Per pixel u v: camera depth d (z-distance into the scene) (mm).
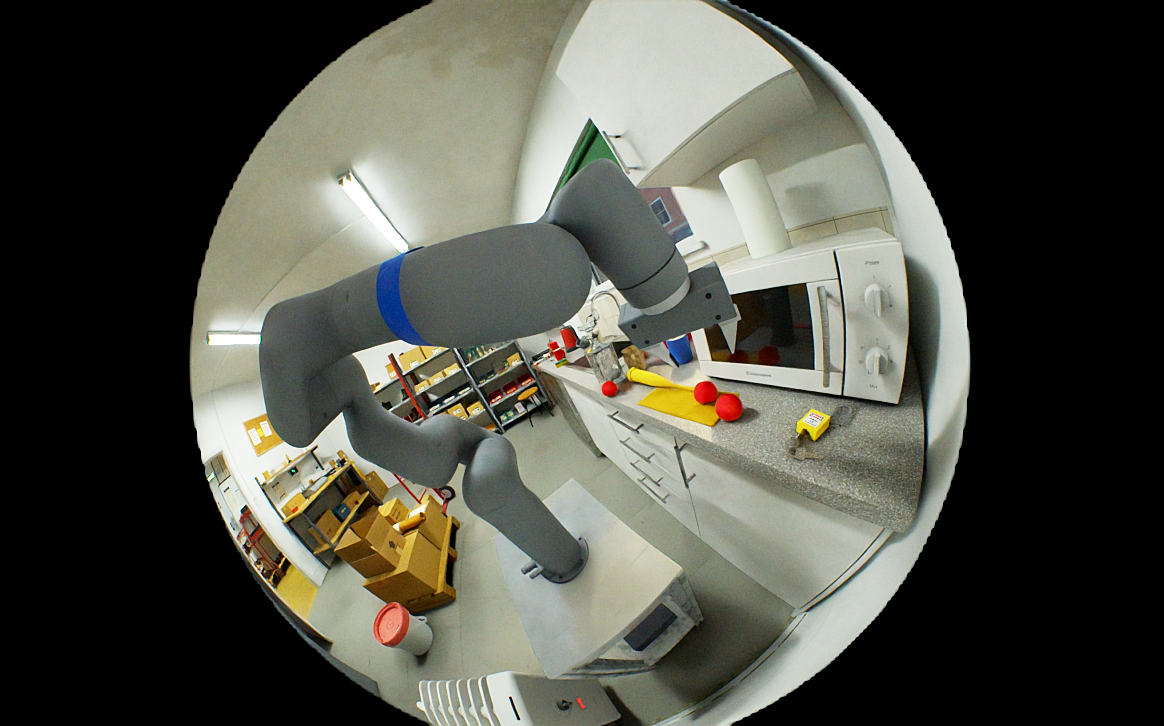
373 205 979
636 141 418
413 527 1103
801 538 232
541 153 1180
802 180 300
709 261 725
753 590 444
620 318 256
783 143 273
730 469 381
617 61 253
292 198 391
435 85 450
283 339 82
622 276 180
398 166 853
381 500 2424
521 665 416
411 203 1267
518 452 2427
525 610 268
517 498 285
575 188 128
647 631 386
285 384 91
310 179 414
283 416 99
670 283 176
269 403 89
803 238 390
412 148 790
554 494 577
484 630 611
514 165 1491
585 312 1960
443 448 269
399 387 2866
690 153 387
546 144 1079
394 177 916
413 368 2593
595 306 1739
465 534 1398
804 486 187
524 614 259
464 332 127
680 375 634
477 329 127
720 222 604
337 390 184
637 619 216
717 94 193
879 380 154
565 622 232
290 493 1072
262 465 787
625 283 186
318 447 1984
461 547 1266
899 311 100
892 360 127
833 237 244
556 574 327
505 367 3362
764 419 320
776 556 307
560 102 750
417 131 690
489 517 266
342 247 1114
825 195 268
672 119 306
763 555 353
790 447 241
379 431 221
